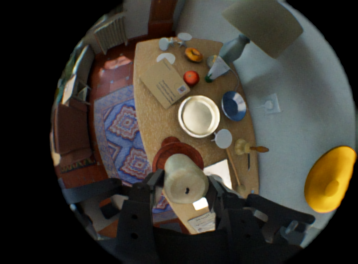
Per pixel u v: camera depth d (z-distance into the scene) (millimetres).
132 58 1001
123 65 950
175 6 490
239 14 90
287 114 296
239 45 238
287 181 324
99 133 844
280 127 344
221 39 448
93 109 777
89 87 624
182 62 348
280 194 361
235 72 453
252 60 351
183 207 337
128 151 1041
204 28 518
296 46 122
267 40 123
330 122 108
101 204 663
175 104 340
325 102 115
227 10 98
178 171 68
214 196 62
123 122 1020
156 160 109
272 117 373
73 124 328
